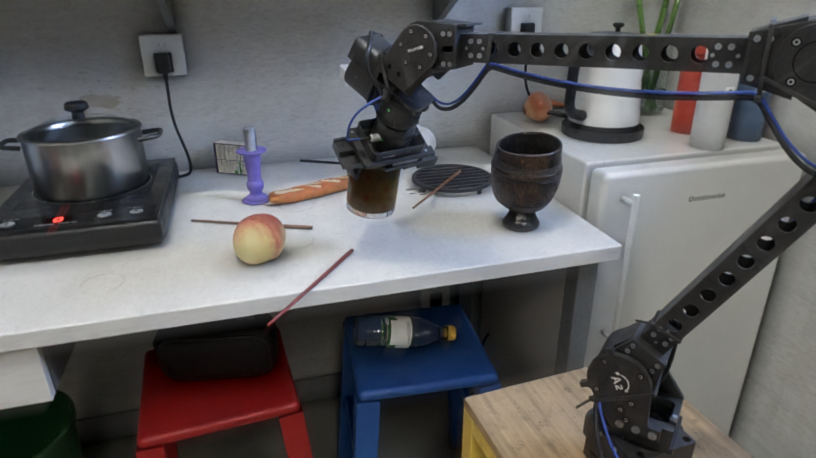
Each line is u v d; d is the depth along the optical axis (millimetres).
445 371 1123
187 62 1276
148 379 1102
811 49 469
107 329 770
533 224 1021
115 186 1029
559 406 852
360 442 1095
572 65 605
